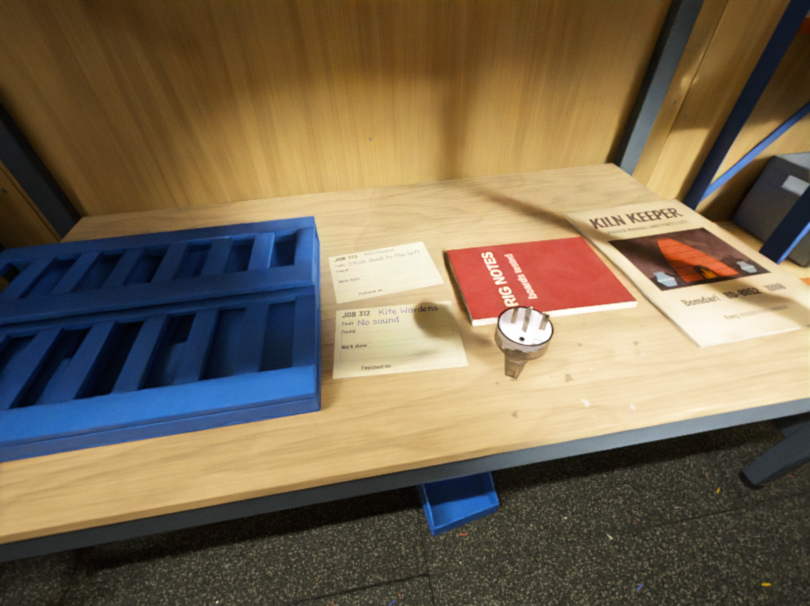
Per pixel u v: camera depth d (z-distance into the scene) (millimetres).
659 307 461
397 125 662
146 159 631
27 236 686
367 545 544
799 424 502
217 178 672
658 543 536
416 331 445
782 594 490
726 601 487
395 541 547
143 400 345
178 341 437
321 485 339
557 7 582
